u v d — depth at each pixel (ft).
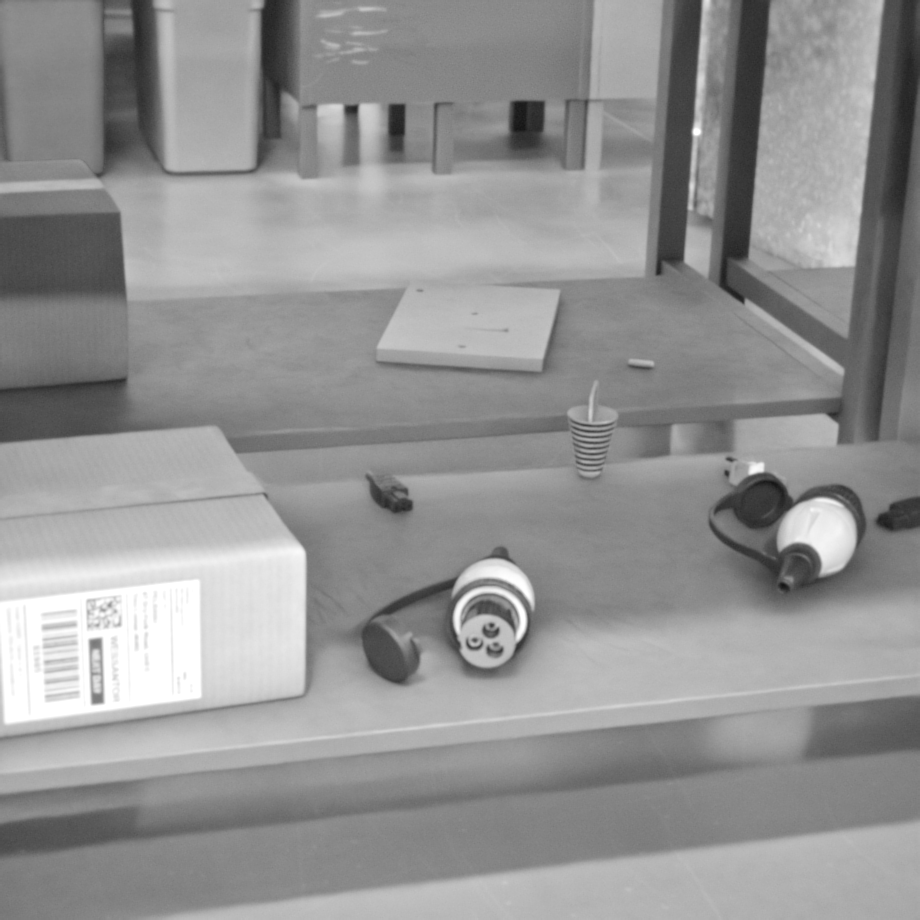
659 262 9.652
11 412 7.405
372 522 6.556
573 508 6.722
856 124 11.279
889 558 6.420
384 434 7.397
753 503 6.618
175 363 7.983
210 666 5.293
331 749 5.248
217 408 7.515
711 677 5.613
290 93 13.822
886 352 7.678
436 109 13.848
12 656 5.092
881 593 6.170
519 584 5.682
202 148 13.657
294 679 5.392
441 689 5.495
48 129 13.335
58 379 7.678
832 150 11.491
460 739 5.342
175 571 5.165
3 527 5.348
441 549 6.372
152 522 5.411
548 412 7.591
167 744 5.168
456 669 5.608
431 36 13.600
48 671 5.139
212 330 8.394
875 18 11.016
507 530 6.531
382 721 5.317
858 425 7.758
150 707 5.275
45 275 7.524
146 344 8.193
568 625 5.891
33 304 7.546
